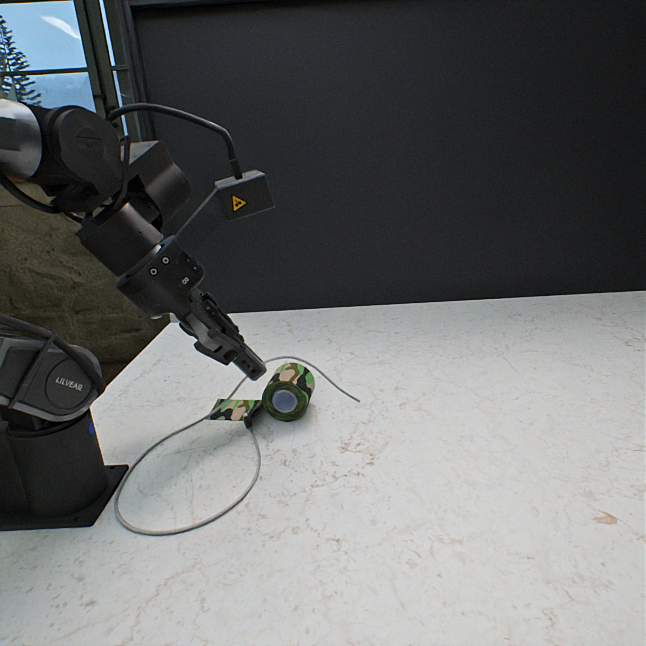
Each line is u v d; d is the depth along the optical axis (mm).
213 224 453
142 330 2878
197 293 500
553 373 614
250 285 929
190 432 528
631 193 870
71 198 402
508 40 788
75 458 397
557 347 693
